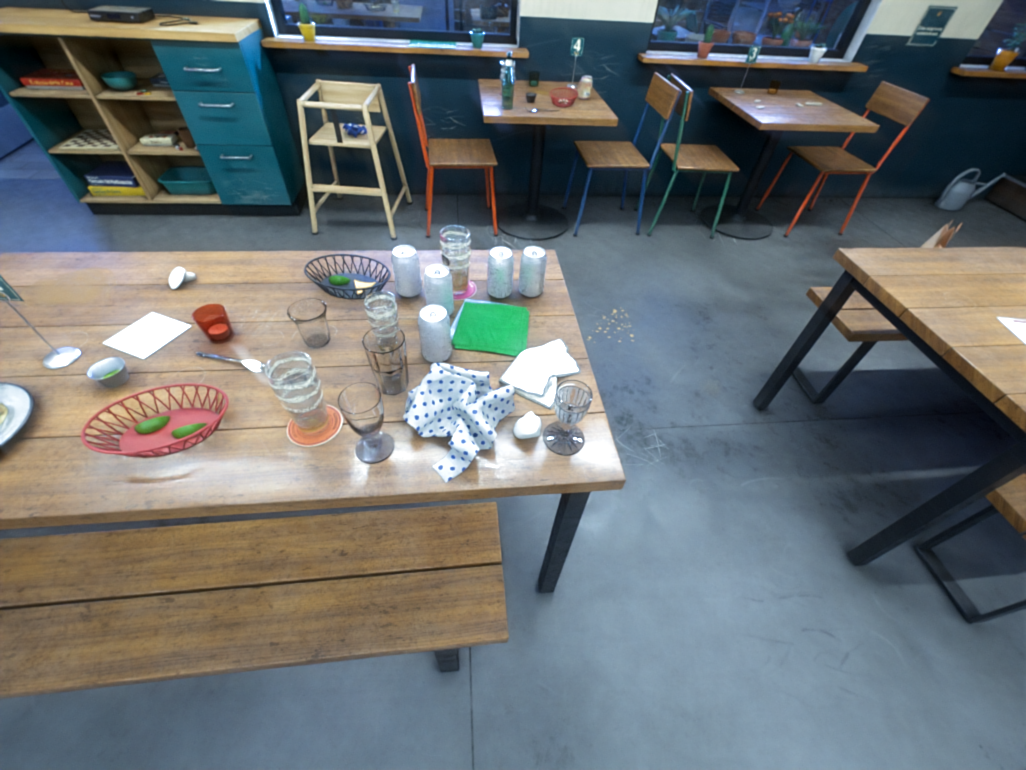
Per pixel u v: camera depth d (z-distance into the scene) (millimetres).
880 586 1432
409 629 879
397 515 1043
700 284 2594
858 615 1367
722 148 3189
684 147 2864
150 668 814
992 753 1149
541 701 1175
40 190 2963
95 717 1105
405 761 1079
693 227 3084
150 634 851
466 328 1050
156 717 1111
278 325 1038
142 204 2768
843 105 3054
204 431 820
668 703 1187
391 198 3150
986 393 1043
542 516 1538
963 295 1282
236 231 2733
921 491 1689
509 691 1187
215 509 732
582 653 1257
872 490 1681
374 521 1030
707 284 2598
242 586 927
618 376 2032
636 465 1703
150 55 2486
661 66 2777
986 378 1042
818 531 1553
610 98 2881
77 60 2210
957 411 1991
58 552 946
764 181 3405
